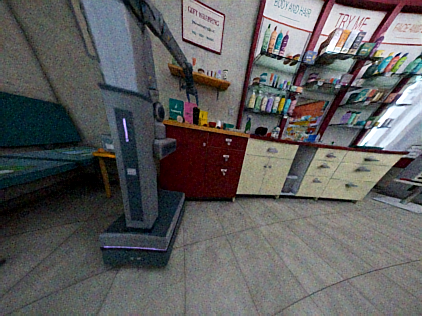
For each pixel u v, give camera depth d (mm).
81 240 829
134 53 421
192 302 605
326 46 1348
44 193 1163
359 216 1723
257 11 1272
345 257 1048
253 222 1194
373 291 877
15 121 970
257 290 693
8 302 621
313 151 1562
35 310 591
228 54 1332
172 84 1321
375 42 1447
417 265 1185
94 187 1362
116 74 429
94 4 381
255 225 1160
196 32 1208
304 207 1660
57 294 622
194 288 651
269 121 1688
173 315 565
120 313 564
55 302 603
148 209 611
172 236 744
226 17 1232
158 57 1224
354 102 1658
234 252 866
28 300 617
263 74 1295
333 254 1043
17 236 859
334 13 1419
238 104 1538
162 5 1125
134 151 503
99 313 566
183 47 1235
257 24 1260
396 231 1579
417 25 1657
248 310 618
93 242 818
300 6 1326
